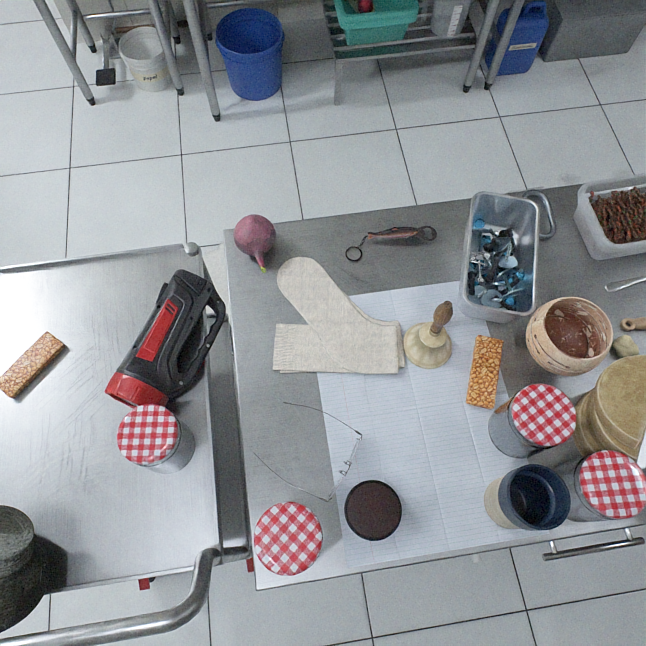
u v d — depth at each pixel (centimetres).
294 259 92.1
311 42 238.4
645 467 78.7
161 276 96.0
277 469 78.6
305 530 63.5
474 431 80.8
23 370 87.3
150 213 201.6
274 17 209.6
